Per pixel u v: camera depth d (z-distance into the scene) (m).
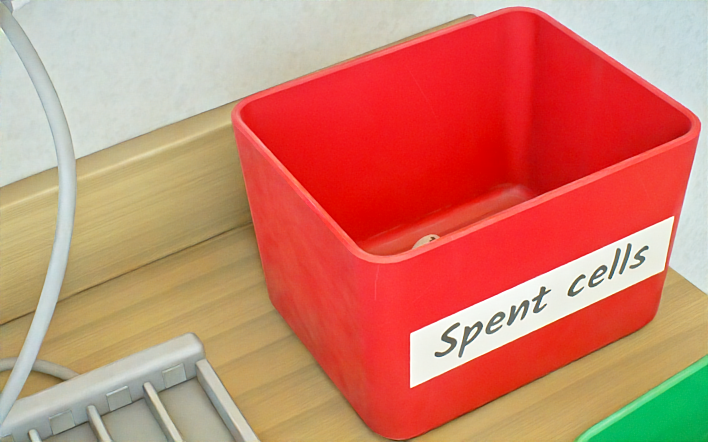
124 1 0.423
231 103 0.465
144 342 0.438
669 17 0.585
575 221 0.366
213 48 0.453
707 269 0.727
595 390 0.408
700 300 0.439
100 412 0.386
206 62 0.455
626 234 0.384
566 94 0.437
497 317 0.374
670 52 0.600
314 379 0.419
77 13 0.416
